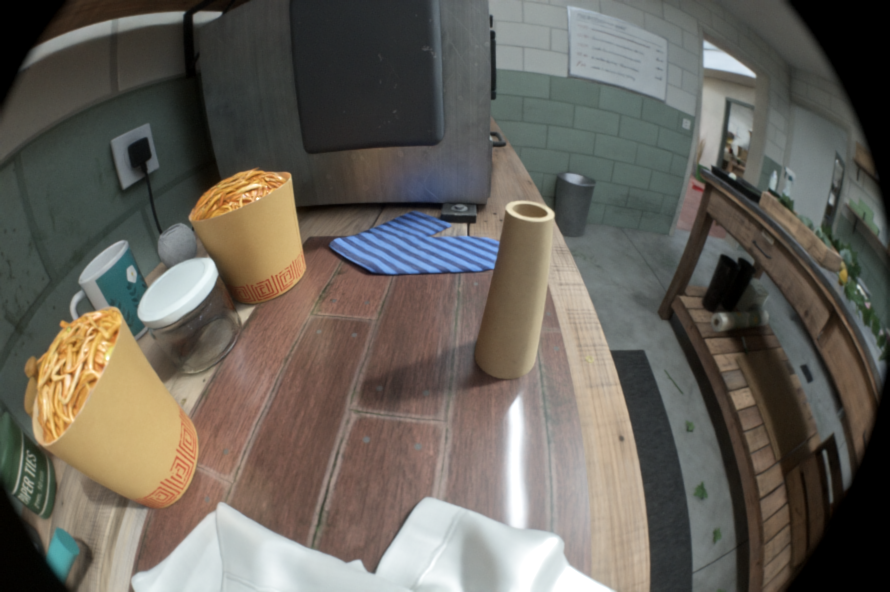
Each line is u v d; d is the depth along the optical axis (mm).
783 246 497
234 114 337
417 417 181
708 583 308
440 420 179
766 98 991
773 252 558
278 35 263
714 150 3809
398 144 316
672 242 2164
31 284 116
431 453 162
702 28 926
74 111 125
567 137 1964
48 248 145
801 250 392
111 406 80
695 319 1125
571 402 181
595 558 99
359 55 249
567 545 109
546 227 142
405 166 380
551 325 238
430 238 346
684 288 1279
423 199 407
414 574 104
